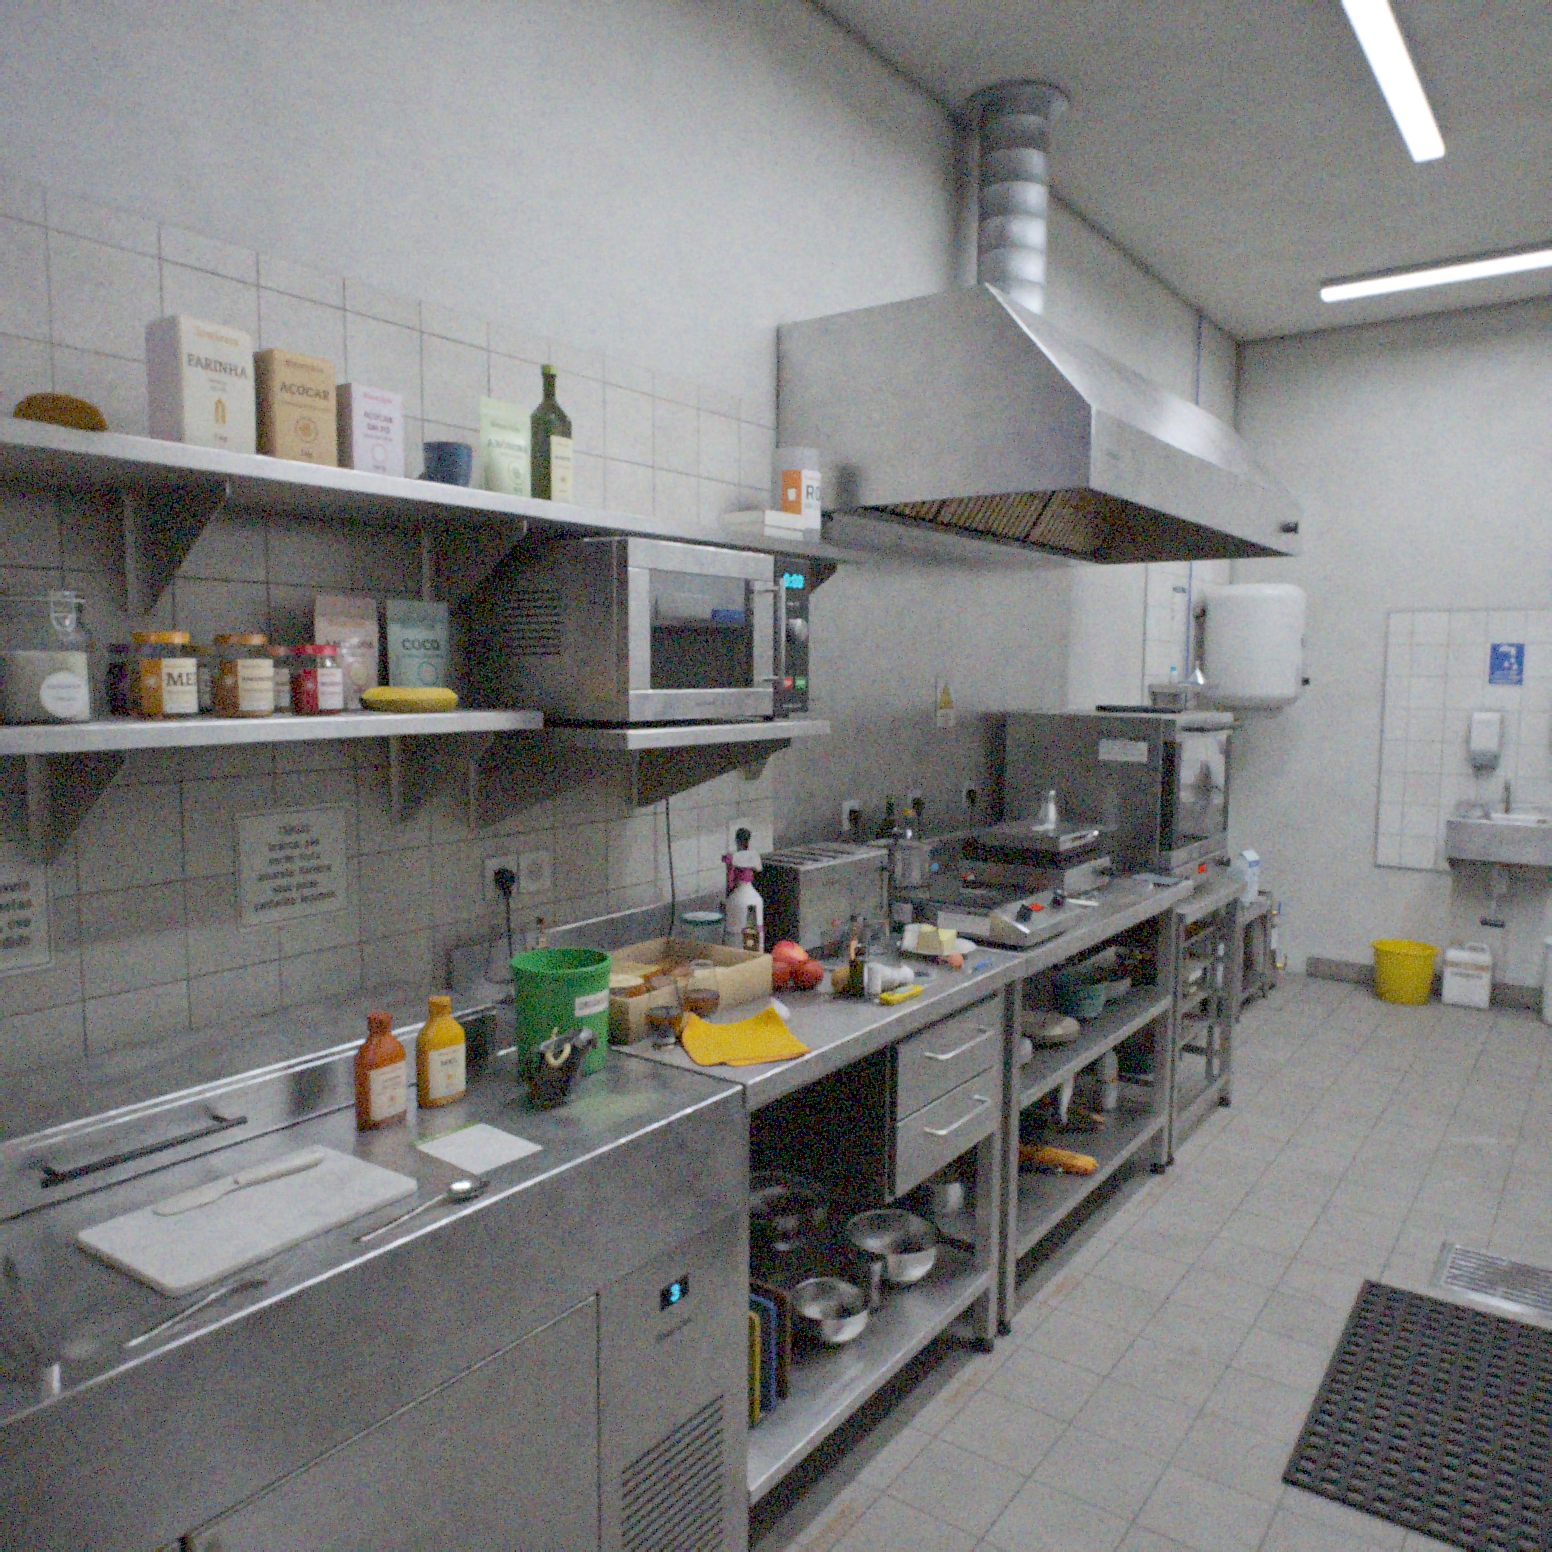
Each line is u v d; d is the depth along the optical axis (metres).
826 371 2.816
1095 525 4.140
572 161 2.329
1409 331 5.507
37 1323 1.096
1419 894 5.646
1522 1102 4.236
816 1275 2.602
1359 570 5.701
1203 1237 3.213
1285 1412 2.457
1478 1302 2.891
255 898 1.878
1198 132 3.621
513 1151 1.534
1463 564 5.445
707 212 2.660
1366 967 5.796
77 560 1.640
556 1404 1.509
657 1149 1.633
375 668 1.921
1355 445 5.673
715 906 2.795
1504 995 5.461
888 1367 2.273
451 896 2.192
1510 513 5.324
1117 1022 3.284
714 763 2.441
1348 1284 2.972
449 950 2.196
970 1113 2.398
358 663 1.882
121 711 1.603
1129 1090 4.332
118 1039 1.722
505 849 2.290
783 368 2.887
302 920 1.947
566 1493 1.533
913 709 3.532
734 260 2.746
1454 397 5.420
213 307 1.771
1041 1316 2.816
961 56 3.180
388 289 2.014
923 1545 2.078
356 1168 1.452
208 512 1.575
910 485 2.705
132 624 1.704
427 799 2.033
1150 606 5.126
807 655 2.308
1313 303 5.300
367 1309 1.265
